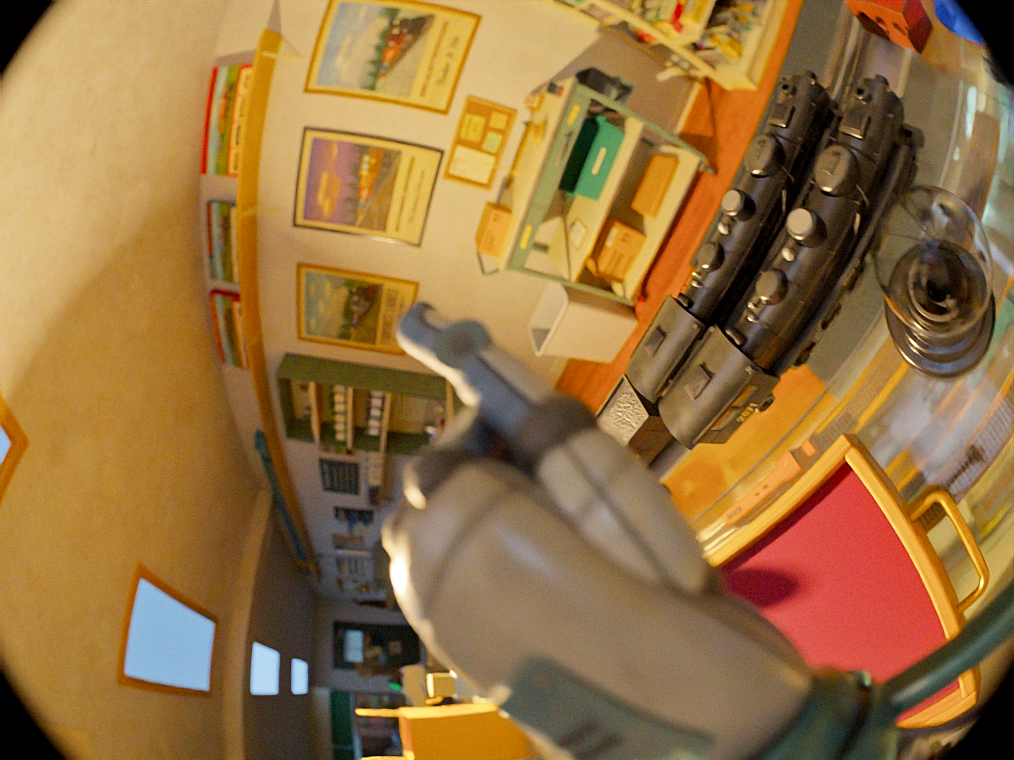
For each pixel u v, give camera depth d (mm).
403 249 1828
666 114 1481
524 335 2361
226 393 2193
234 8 689
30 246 290
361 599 6158
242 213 1326
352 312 2016
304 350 2127
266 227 1555
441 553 60
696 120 1406
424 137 1451
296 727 2870
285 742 2236
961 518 62
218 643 1607
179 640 1104
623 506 57
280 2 772
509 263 1490
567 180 1546
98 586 585
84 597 467
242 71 910
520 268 1511
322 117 1266
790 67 772
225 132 1086
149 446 1195
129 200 760
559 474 65
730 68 996
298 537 3612
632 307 1899
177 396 1484
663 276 1667
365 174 1510
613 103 1069
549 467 68
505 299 2154
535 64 1271
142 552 1003
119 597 708
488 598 53
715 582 52
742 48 888
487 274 1552
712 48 1001
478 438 83
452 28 1093
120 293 868
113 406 896
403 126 1393
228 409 2251
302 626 4578
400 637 6200
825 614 140
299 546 3743
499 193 1711
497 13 1067
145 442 1158
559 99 1085
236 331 1815
